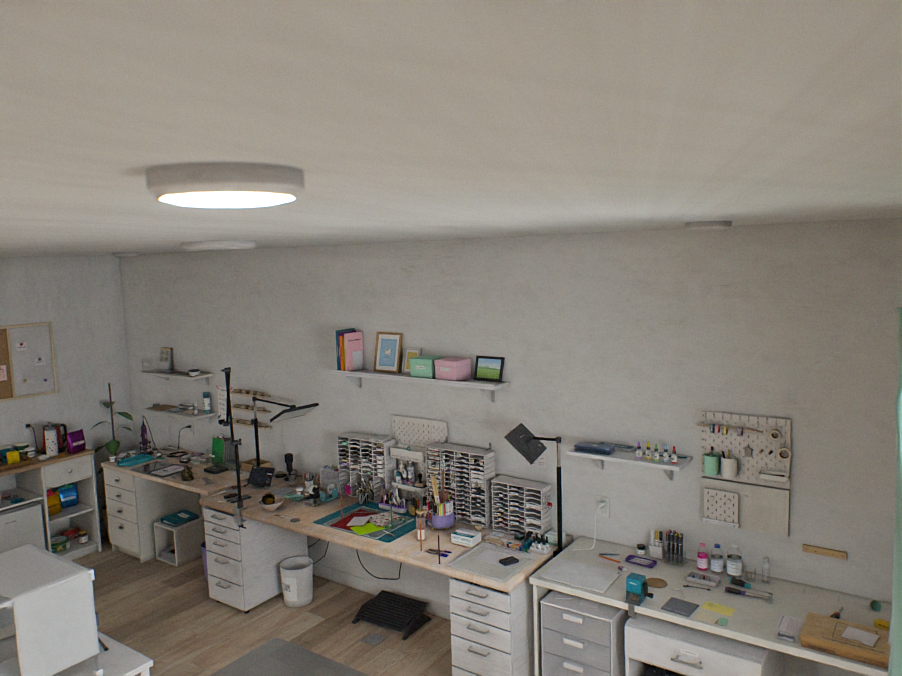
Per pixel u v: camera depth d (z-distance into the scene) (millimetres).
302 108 478
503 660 3498
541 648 3556
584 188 1142
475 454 4121
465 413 4336
